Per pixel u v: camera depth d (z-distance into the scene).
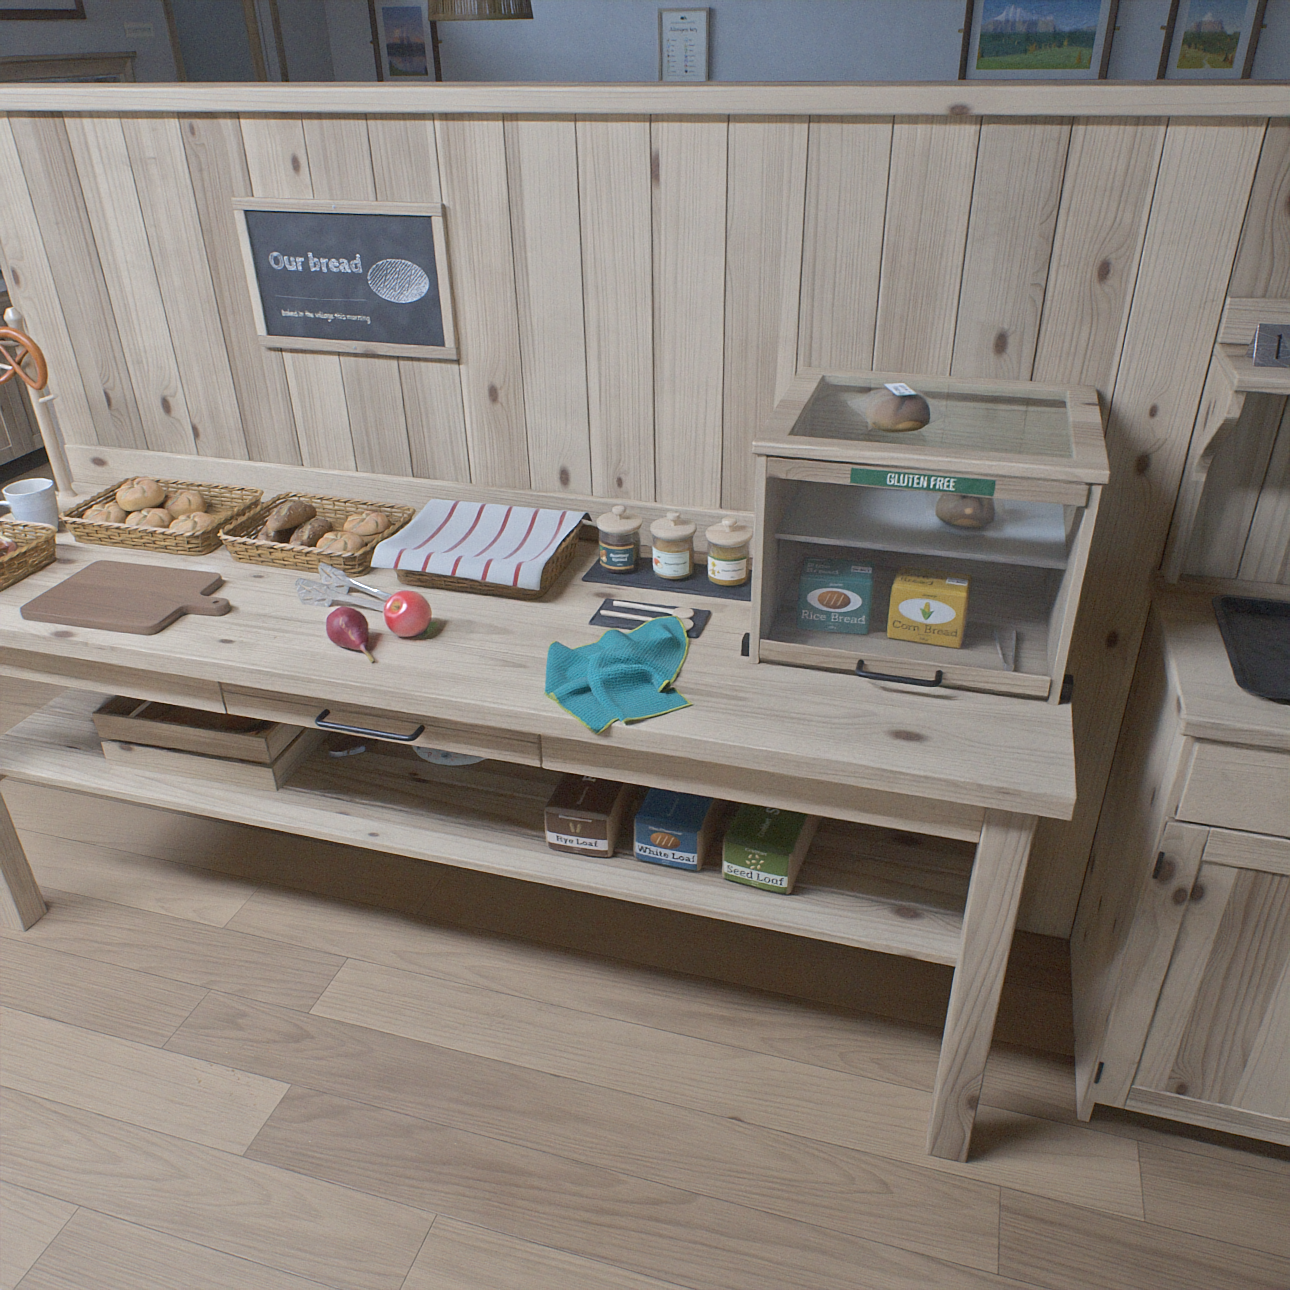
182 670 1.843
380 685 1.737
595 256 1.952
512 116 1.876
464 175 1.950
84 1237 1.824
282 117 1.996
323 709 1.853
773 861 1.869
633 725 1.627
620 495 2.171
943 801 1.578
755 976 2.300
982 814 1.569
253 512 2.222
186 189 2.122
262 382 2.287
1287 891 1.617
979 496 1.527
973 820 1.579
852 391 1.907
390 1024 2.204
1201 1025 1.783
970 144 1.695
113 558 2.172
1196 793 1.578
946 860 1.982
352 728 1.800
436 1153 1.950
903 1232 1.810
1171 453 1.829
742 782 1.668
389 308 2.109
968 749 1.561
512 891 2.537
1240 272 1.672
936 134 1.701
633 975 2.307
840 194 1.784
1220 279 1.685
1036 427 1.846
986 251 1.762
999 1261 1.765
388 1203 1.869
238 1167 1.932
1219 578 1.887
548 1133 1.982
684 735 1.603
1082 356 1.796
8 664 2.036
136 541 2.192
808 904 1.888
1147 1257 1.767
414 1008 2.239
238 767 2.183
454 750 1.811
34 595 2.034
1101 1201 1.852
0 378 2.245
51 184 2.204
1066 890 2.319
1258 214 1.629
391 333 2.134
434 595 2.009
